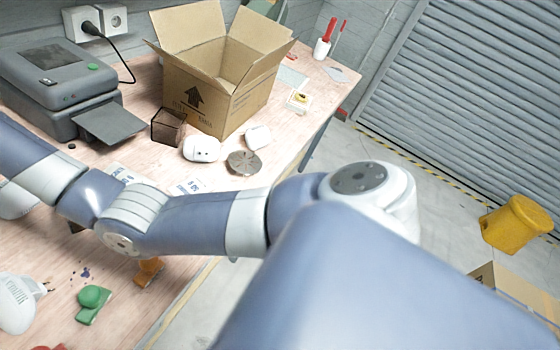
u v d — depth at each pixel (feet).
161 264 1.905
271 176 2.895
